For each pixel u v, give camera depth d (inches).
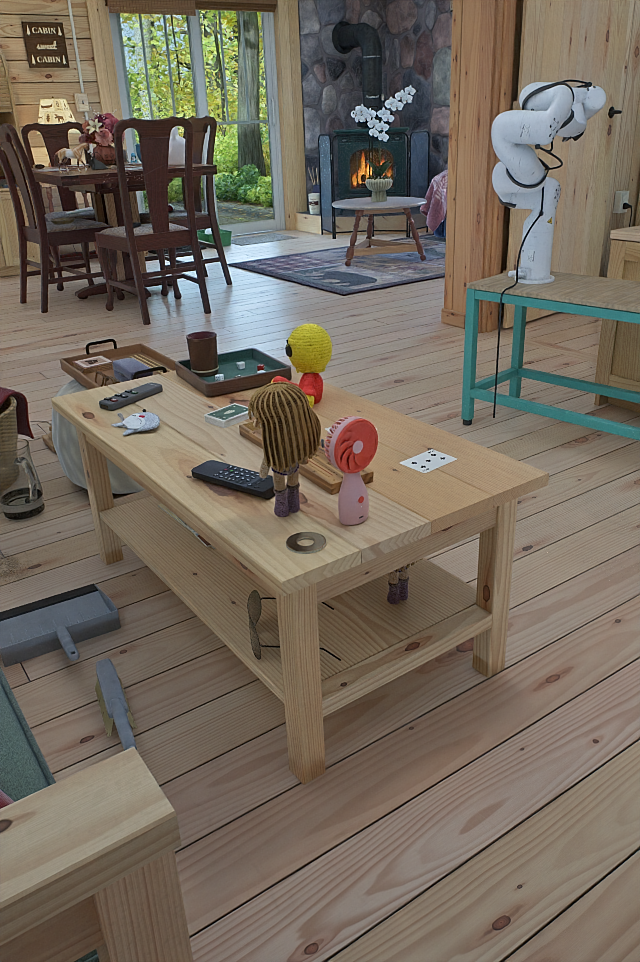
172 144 178.28
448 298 154.91
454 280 152.12
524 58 130.65
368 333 152.55
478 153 137.53
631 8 153.38
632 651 61.28
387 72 293.53
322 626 55.96
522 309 107.43
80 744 54.33
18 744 30.57
